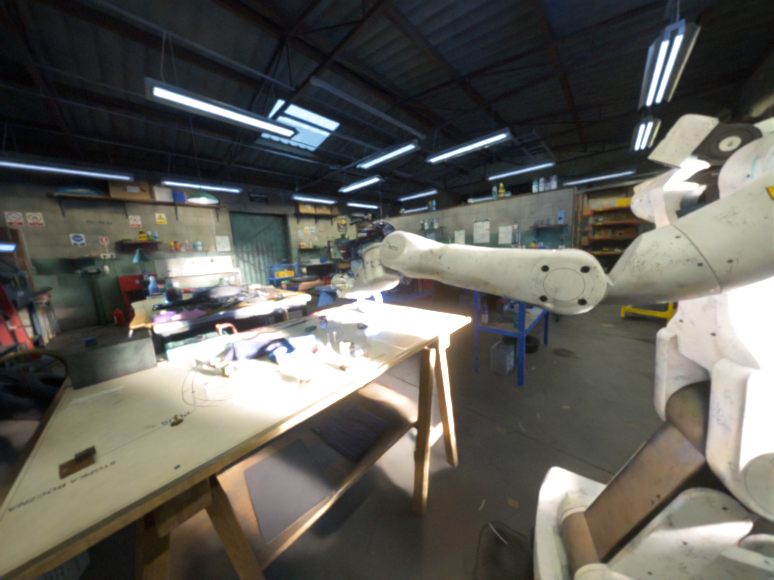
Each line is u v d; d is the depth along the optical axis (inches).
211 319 70.73
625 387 70.44
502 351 79.05
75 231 166.61
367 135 200.87
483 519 38.92
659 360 20.25
